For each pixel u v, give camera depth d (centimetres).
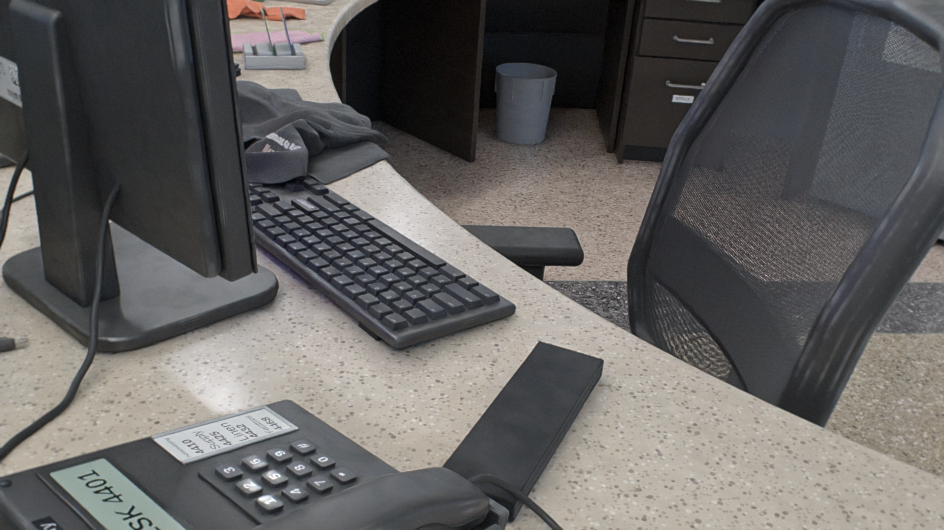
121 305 76.3
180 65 57.9
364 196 104.8
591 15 387.1
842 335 72.4
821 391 74.7
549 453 62.9
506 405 66.6
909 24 80.3
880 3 86.0
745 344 98.3
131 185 68.5
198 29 57.3
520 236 123.4
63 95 67.8
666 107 331.9
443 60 331.2
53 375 69.4
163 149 63.0
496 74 353.4
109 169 70.1
